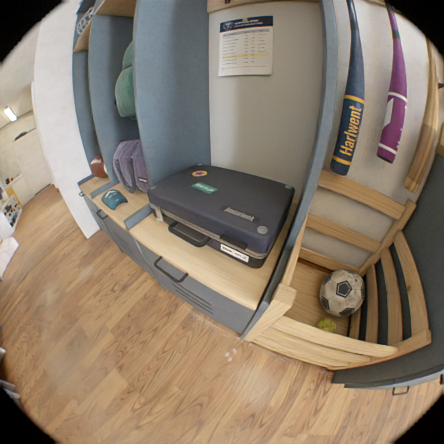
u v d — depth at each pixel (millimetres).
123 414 197
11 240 646
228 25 248
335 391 277
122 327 537
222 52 348
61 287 610
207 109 533
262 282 309
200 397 341
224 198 369
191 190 402
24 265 621
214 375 422
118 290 690
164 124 404
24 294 429
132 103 395
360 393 211
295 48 242
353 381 218
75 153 683
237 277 320
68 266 750
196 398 335
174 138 465
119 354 429
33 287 515
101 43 205
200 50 331
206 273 328
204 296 409
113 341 471
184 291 502
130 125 640
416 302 156
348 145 315
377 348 161
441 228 133
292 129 445
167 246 386
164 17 144
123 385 316
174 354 482
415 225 269
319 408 235
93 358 368
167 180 460
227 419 262
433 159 155
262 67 342
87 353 375
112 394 261
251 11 174
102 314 563
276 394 338
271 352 491
